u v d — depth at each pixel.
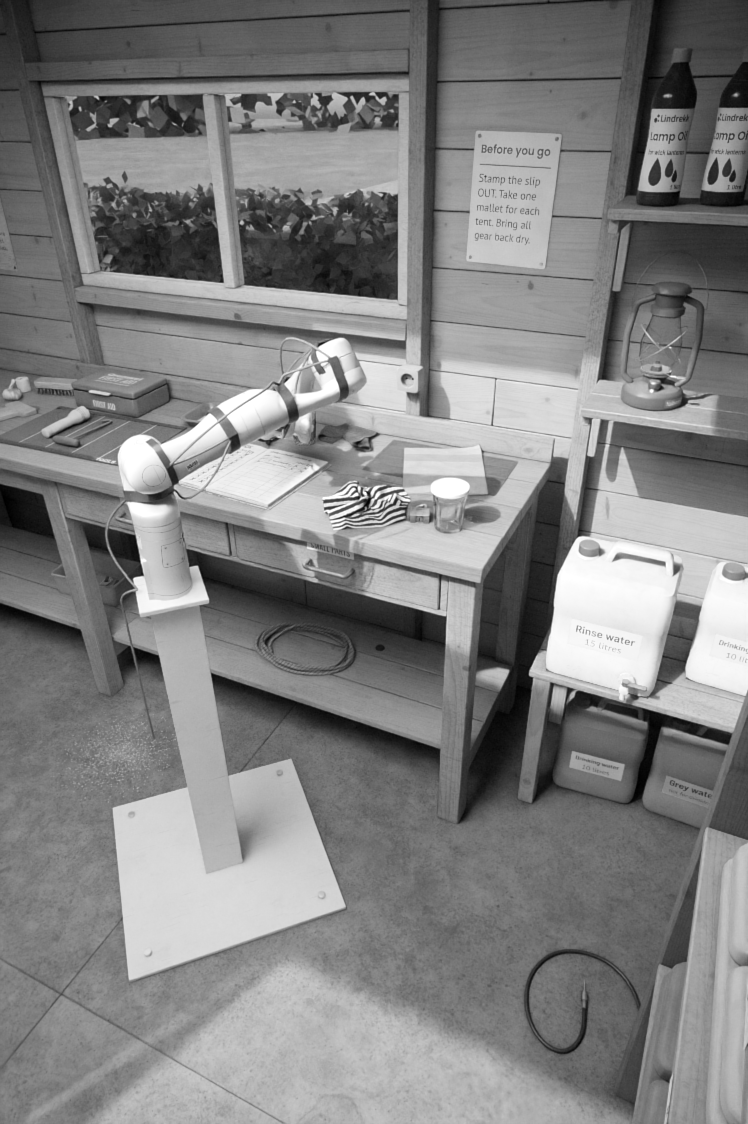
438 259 2.014
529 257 1.909
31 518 3.387
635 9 1.521
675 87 1.423
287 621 2.613
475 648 1.843
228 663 2.428
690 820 2.113
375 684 2.332
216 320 2.421
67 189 2.383
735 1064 0.775
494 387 2.127
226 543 1.985
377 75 1.827
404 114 1.844
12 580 2.859
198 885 1.985
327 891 1.964
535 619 2.460
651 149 1.490
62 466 2.096
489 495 1.908
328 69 1.831
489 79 1.756
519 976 1.782
